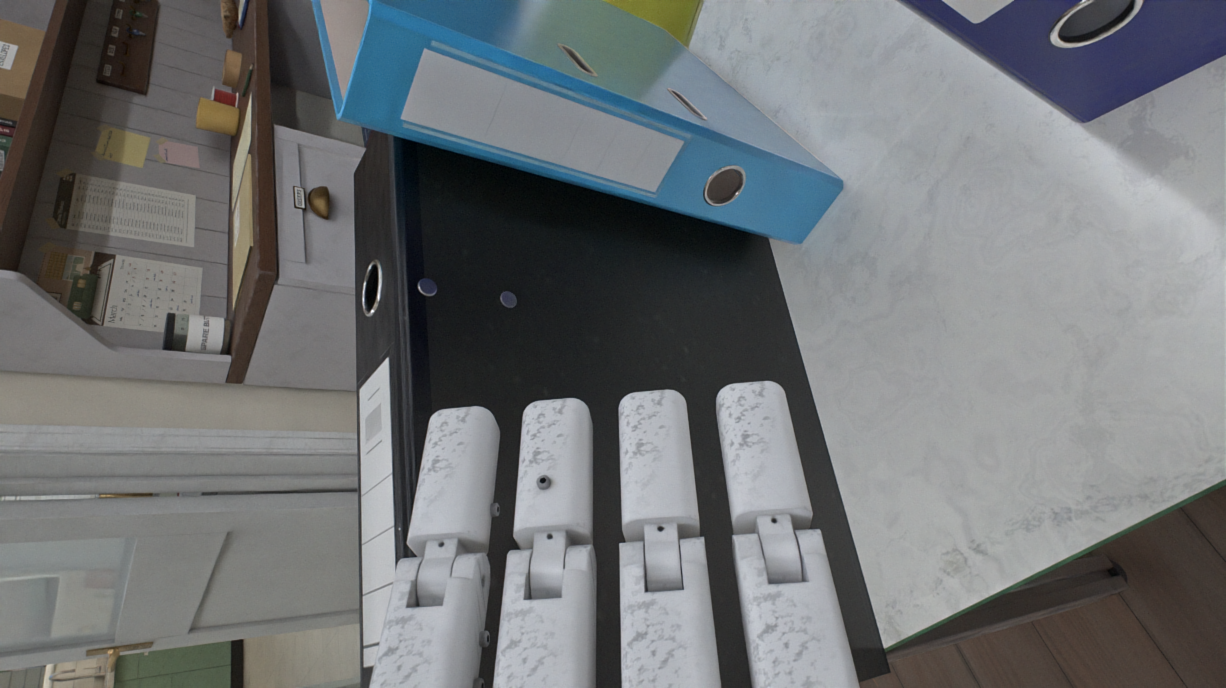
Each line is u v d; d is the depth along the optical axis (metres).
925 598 0.391
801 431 0.446
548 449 0.133
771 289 0.492
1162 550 0.868
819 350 0.469
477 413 0.141
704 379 0.413
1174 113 0.320
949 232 0.403
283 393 1.572
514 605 0.113
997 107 0.388
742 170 0.419
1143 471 0.316
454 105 0.321
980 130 0.394
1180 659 0.843
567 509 0.124
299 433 1.514
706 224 0.479
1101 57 0.300
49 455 1.250
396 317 0.316
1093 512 0.330
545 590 0.118
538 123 0.344
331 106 2.312
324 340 1.482
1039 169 0.366
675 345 0.411
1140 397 0.319
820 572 0.111
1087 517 0.332
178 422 1.407
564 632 0.109
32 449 1.234
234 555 1.698
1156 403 0.314
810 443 0.447
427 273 0.331
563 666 0.105
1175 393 0.309
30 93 1.397
